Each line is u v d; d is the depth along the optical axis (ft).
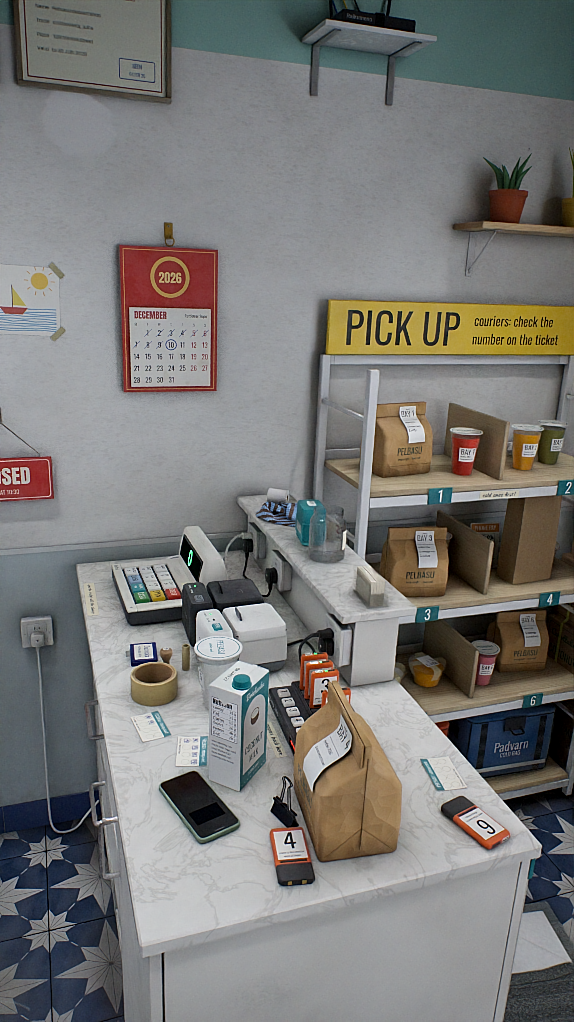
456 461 7.008
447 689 7.822
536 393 8.100
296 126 6.435
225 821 3.774
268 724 4.639
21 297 6.153
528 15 6.784
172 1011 3.329
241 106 6.243
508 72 6.889
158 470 6.998
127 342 6.487
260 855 3.605
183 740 4.444
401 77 6.591
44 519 6.795
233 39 6.067
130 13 5.760
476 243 7.320
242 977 3.404
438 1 6.491
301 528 6.015
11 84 5.673
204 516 7.294
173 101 6.067
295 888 3.422
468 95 6.835
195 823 3.752
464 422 7.417
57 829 7.733
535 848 3.734
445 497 6.662
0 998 5.946
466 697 7.688
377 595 4.973
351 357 7.161
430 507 8.119
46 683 7.296
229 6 5.983
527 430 7.144
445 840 3.750
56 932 6.549
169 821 3.801
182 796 3.938
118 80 5.875
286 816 3.805
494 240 7.373
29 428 6.503
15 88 5.689
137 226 6.274
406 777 4.207
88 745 7.662
